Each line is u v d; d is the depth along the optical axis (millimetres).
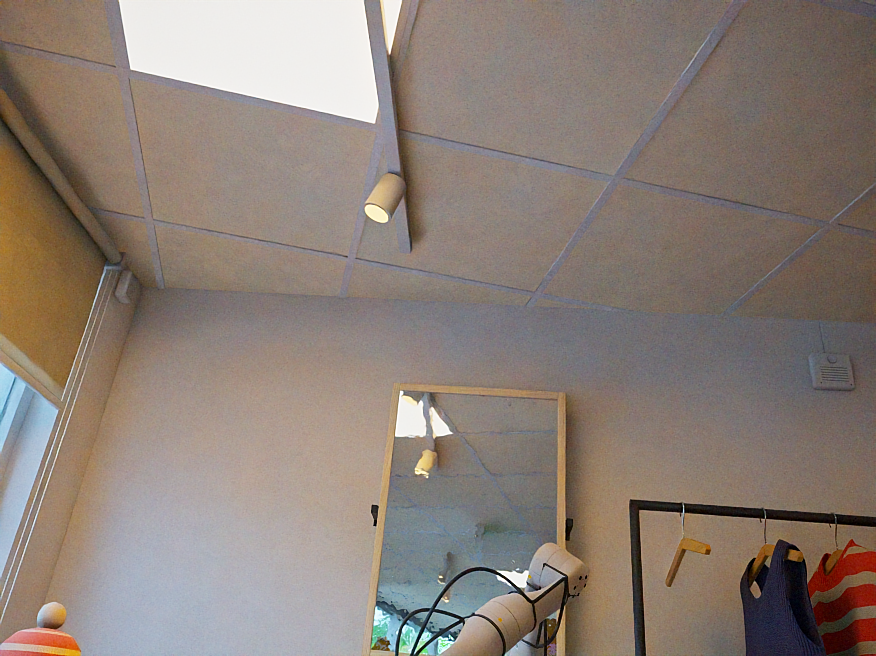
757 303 2528
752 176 1996
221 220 2362
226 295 2729
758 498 2313
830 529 2262
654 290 2509
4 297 1966
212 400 2537
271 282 2663
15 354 2023
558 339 2593
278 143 2033
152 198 2293
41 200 2110
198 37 1732
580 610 2182
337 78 1804
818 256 2276
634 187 2062
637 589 1896
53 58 1830
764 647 1830
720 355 2542
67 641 1749
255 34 1711
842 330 2568
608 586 2210
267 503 2364
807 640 1643
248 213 2319
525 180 2081
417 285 2602
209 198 2269
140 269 2659
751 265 2343
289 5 1635
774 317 2596
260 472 2413
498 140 1954
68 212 2246
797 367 2510
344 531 2314
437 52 1724
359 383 2545
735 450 2386
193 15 1680
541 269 2455
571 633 2154
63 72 1874
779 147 1898
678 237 2249
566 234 2280
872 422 2412
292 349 2616
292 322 2666
